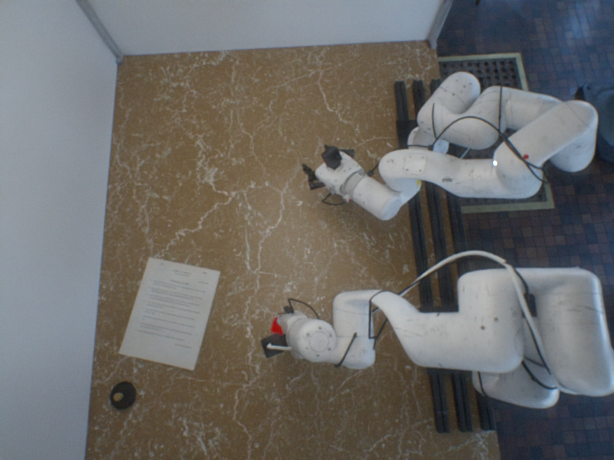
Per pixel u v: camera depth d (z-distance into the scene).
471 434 1.098
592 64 2.452
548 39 2.503
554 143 0.754
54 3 1.067
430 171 0.889
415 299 1.194
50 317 0.982
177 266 1.221
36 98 0.973
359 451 1.091
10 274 0.859
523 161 0.760
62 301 1.033
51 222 1.006
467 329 0.580
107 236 1.256
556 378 0.575
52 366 0.980
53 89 1.043
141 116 1.364
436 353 0.609
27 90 0.943
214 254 1.237
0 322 0.824
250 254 1.236
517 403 0.729
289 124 1.350
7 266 0.851
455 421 1.107
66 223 1.068
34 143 0.958
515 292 0.573
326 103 1.368
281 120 1.354
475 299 0.578
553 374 0.565
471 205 2.218
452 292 1.168
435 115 0.964
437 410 1.087
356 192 1.016
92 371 1.153
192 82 1.396
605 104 2.298
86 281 1.149
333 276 1.215
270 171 1.306
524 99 0.885
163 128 1.351
